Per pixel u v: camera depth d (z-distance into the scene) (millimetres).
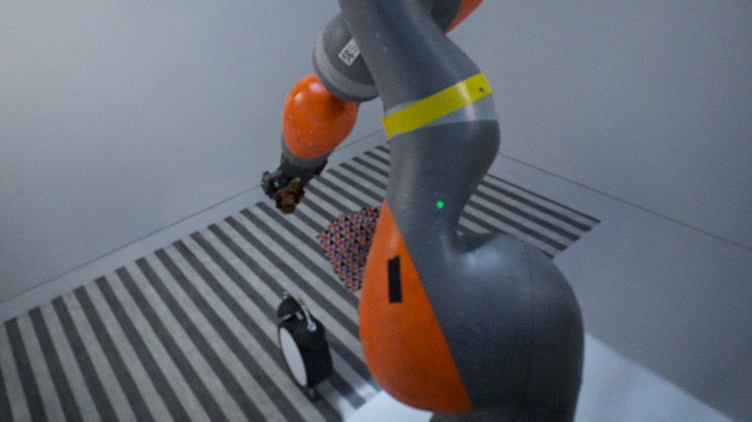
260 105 1786
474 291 626
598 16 1448
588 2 1461
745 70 1214
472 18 1779
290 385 1091
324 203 1667
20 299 1424
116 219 1565
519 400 625
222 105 1713
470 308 617
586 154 1567
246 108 1759
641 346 1082
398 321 630
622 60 1424
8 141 1398
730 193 1294
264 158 1812
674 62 1326
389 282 649
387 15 734
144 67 1570
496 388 608
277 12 1790
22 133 1414
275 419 1027
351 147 1977
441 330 613
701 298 1173
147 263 1498
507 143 1782
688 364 1034
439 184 675
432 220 662
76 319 1331
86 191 1513
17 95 1400
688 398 973
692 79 1303
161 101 1606
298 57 1849
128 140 1564
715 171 1309
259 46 1765
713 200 1327
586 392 1006
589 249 1351
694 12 1267
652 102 1388
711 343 1070
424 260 645
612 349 1083
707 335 1087
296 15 1830
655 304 1173
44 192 1455
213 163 1714
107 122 1528
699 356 1047
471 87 719
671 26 1313
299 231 1552
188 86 1647
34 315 1361
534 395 624
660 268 1266
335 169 1845
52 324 1325
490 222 1491
